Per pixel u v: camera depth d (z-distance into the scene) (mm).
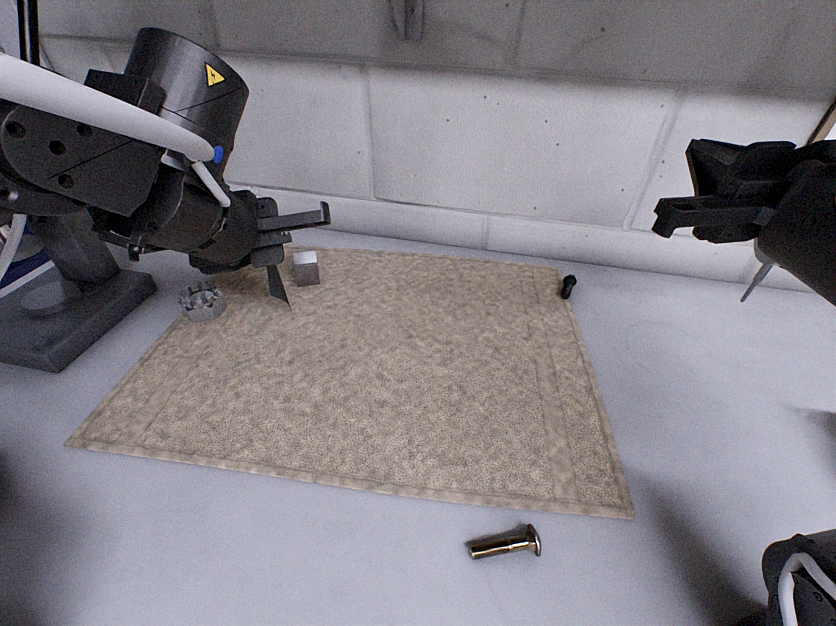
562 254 647
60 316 463
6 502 330
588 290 585
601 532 327
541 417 407
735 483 363
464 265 619
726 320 542
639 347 496
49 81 55
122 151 184
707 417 418
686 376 461
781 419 419
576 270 625
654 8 435
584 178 563
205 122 225
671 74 469
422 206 646
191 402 408
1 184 154
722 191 228
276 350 467
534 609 285
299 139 611
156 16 541
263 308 525
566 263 639
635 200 573
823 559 200
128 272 534
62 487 341
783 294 593
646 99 490
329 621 276
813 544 208
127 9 542
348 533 320
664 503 347
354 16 496
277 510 332
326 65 537
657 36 449
